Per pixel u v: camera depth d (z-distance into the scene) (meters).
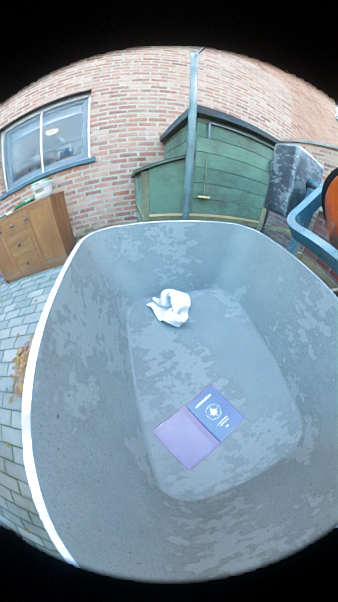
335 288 0.838
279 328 0.401
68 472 0.082
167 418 0.309
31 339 0.784
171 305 0.528
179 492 0.182
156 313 0.512
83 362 0.219
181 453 0.251
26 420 0.084
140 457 0.218
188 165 0.550
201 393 0.350
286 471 0.153
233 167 0.641
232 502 0.130
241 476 0.197
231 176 0.694
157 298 0.536
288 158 0.262
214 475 0.209
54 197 0.896
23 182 0.747
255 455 0.231
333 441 0.133
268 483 0.145
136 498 0.126
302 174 0.279
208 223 0.477
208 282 0.600
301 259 1.253
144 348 0.433
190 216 0.896
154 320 0.501
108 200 1.318
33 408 0.098
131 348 0.431
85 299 0.295
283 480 0.130
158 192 0.728
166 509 0.131
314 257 1.106
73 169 0.901
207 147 0.529
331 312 0.249
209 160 0.601
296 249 0.523
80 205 1.250
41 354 0.143
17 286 1.186
